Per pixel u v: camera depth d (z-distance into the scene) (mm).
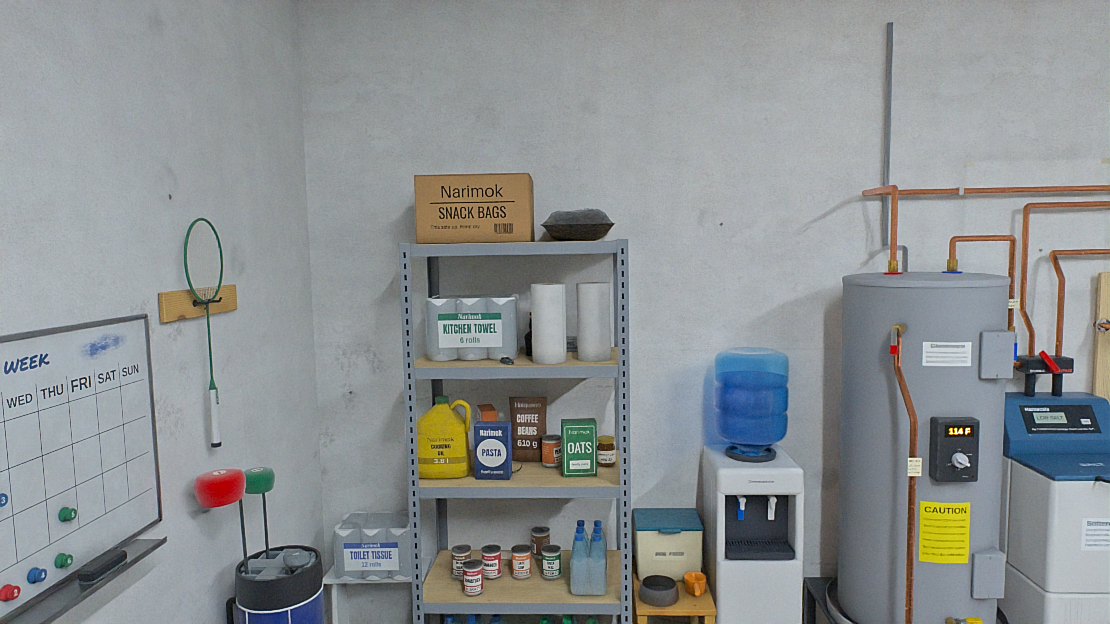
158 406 1845
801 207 2745
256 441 2377
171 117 1922
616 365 2392
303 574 2020
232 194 2242
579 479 2504
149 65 1829
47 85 1484
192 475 1997
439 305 2523
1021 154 2691
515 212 2429
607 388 2845
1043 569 2356
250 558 2126
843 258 2756
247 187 2341
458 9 2734
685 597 2544
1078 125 2672
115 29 1699
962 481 2190
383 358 2875
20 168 1410
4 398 1344
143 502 1753
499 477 2511
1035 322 2746
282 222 2602
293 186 2703
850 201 2735
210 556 2084
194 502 2005
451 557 2854
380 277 2845
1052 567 2329
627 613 2466
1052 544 2323
